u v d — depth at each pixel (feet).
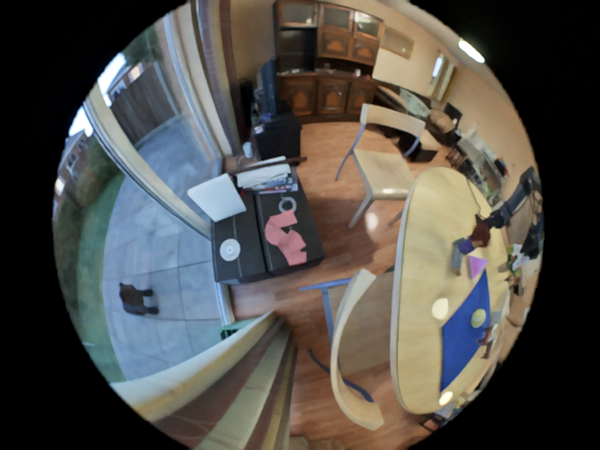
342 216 3.972
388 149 5.280
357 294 0.844
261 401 0.528
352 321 1.692
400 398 0.483
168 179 4.776
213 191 2.079
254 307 3.061
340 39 2.456
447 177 1.500
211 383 0.555
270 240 2.610
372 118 2.265
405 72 4.067
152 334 2.357
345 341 1.575
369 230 3.803
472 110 3.039
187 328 2.685
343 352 1.503
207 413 0.192
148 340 2.208
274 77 2.319
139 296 2.269
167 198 1.741
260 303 3.104
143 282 3.047
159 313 2.725
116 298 2.511
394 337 0.805
